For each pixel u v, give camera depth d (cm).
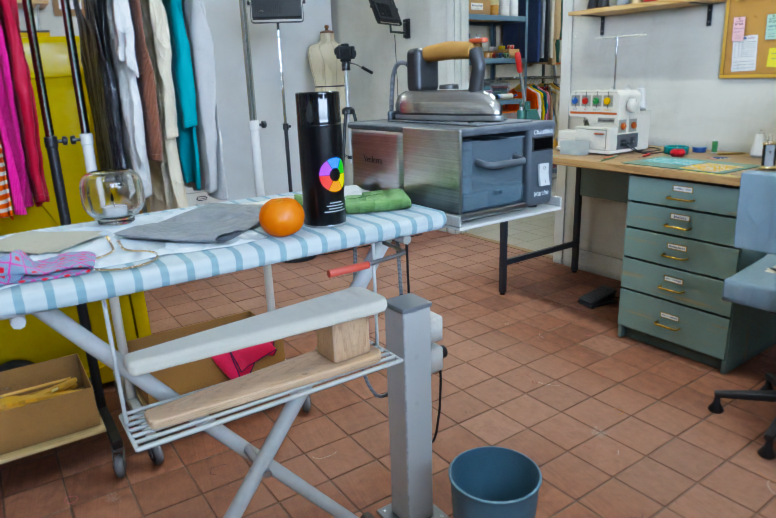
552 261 372.7
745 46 255.6
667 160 244.1
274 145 514.8
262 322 89.7
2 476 179.5
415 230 94.2
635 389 217.7
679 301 232.7
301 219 85.0
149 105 161.6
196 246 81.4
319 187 87.8
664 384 220.2
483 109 105.2
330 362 97.1
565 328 273.3
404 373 140.5
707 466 172.9
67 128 205.2
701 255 221.7
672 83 287.7
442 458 182.9
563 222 359.2
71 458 187.8
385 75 481.2
